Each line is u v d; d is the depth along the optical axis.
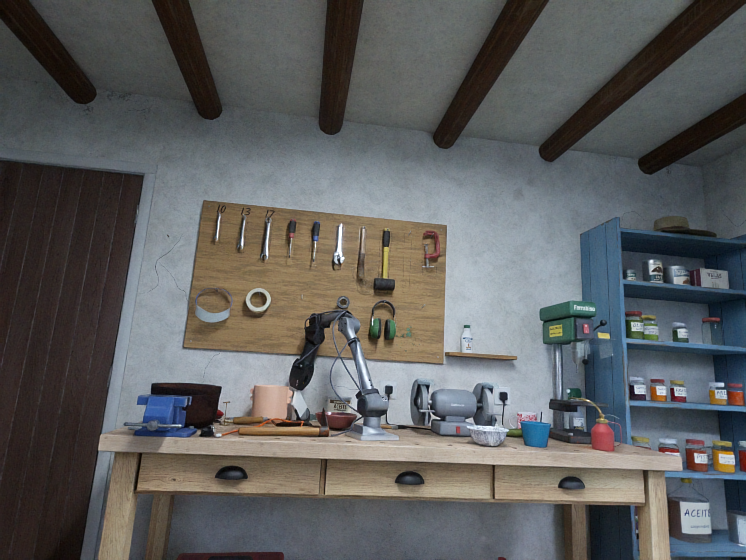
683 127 2.334
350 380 2.207
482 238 2.445
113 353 2.085
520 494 1.621
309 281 2.252
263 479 1.512
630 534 1.962
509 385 2.314
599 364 2.263
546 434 1.705
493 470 1.637
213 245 2.219
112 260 2.160
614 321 2.180
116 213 2.204
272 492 1.509
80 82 2.153
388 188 2.422
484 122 2.396
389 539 2.098
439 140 2.456
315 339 2.046
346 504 2.100
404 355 2.249
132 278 2.142
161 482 1.468
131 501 1.446
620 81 1.927
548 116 2.308
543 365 2.360
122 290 2.141
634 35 1.745
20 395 1.999
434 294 2.330
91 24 1.855
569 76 1.999
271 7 1.713
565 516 2.175
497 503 2.196
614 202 2.600
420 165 2.474
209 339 2.134
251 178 2.327
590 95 2.121
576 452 1.629
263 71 2.087
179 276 2.186
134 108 2.310
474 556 2.136
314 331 2.050
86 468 1.982
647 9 1.622
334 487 1.538
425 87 2.134
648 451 1.766
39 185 2.178
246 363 2.154
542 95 2.142
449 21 1.730
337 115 2.253
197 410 1.636
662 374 2.443
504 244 2.456
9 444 1.959
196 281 2.176
